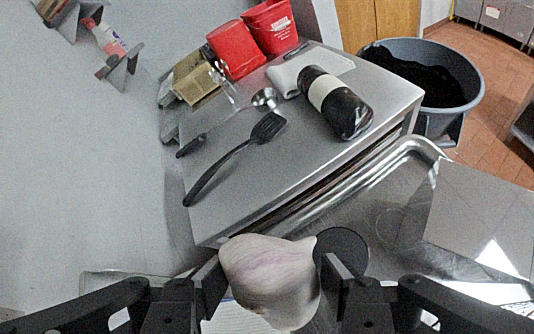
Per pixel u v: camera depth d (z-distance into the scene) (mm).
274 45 792
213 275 76
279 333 261
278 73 546
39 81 288
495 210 117
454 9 1530
